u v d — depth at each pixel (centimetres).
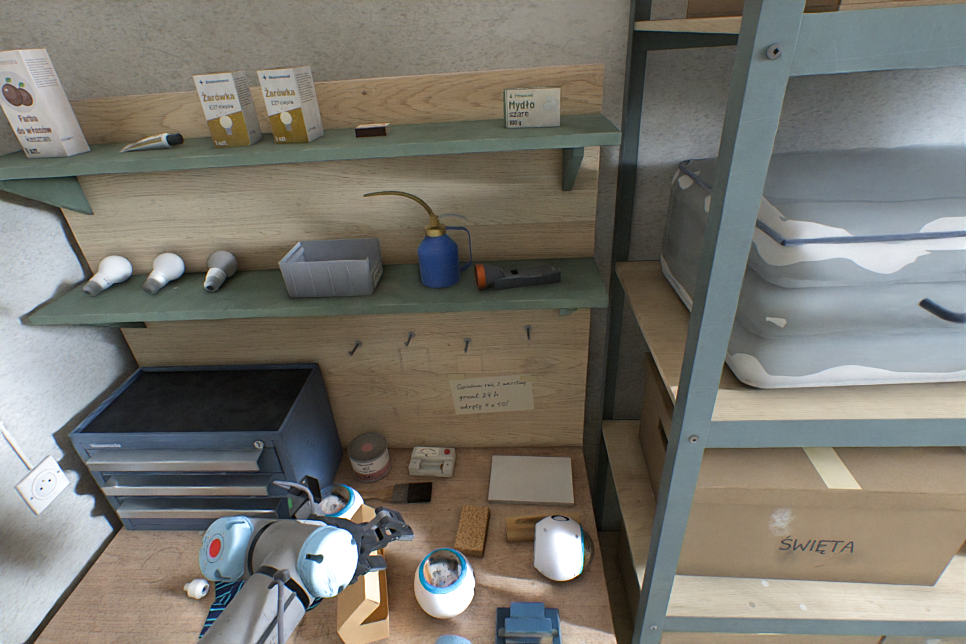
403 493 119.1
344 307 91.7
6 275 95.6
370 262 102.1
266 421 103.2
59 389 106.0
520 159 94.2
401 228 102.5
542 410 125.0
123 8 88.1
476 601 97.2
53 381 104.7
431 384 122.6
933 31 40.5
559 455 128.6
